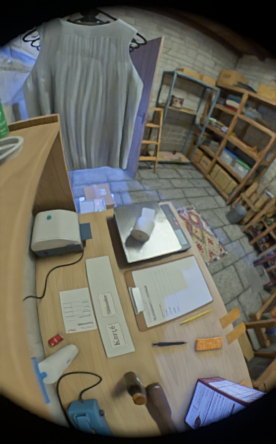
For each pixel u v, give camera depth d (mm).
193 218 1887
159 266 520
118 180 2167
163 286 472
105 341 331
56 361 171
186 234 638
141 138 1669
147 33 862
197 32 796
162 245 521
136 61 1111
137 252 489
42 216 438
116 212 587
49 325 330
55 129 245
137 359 308
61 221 446
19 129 242
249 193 1780
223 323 394
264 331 858
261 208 1728
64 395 186
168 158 2663
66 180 430
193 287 480
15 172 134
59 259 479
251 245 1752
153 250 503
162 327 383
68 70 249
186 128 2486
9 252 79
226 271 1442
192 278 503
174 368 291
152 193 2089
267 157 1586
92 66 264
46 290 399
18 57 180
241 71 1234
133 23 701
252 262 1560
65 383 217
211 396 163
